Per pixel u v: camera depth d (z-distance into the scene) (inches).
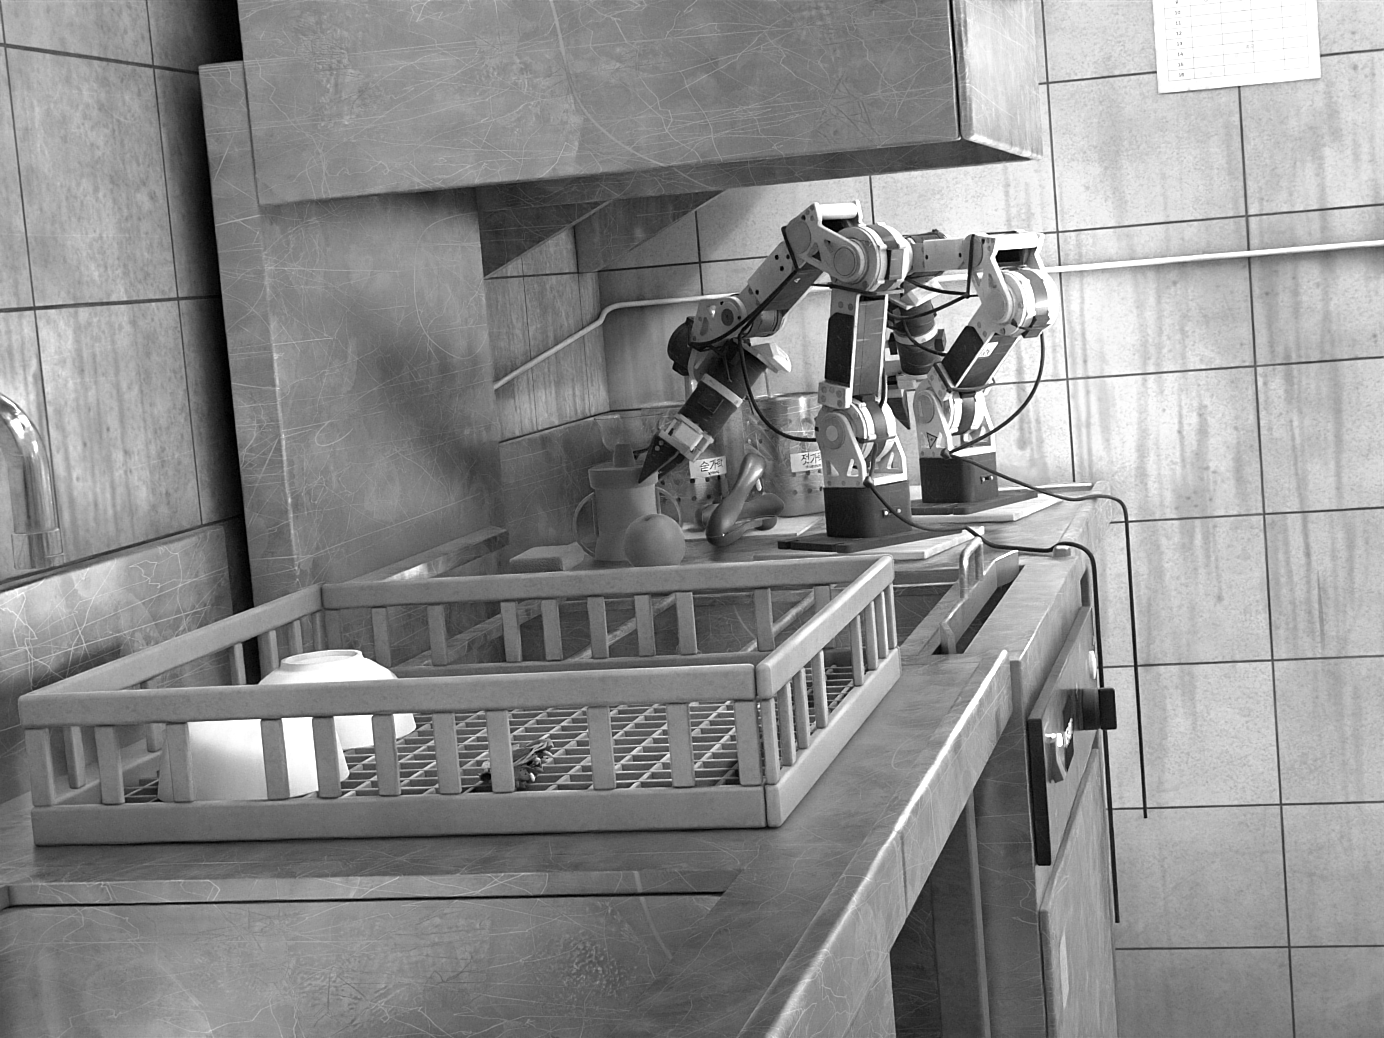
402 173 79.05
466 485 100.08
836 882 50.55
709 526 113.49
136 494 77.39
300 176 79.91
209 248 83.79
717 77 76.18
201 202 83.37
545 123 77.69
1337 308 123.38
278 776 58.77
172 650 68.04
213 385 83.49
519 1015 54.03
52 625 69.92
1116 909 101.52
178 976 55.98
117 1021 56.47
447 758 57.66
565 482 121.22
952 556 103.34
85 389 74.45
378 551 89.88
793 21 75.39
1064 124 125.49
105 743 59.78
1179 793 128.37
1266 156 123.28
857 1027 49.14
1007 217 126.78
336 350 86.95
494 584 77.21
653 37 76.51
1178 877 128.93
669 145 76.82
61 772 69.95
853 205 107.88
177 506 80.22
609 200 108.49
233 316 81.68
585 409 128.58
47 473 47.94
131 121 78.52
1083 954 88.40
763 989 43.47
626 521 112.02
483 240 109.87
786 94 75.72
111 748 59.76
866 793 58.76
